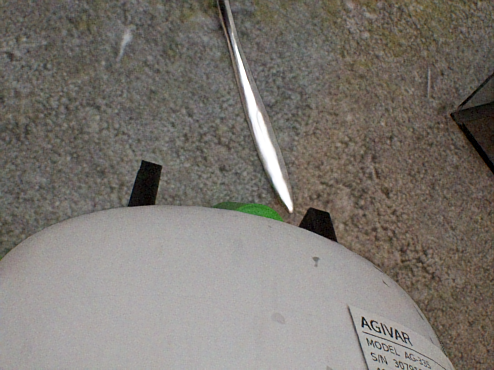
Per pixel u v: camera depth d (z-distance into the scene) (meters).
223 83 0.247
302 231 0.066
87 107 0.232
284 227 0.065
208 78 0.246
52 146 0.228
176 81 0.242
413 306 0.068
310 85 0.259
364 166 0.266
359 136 0.265
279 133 0.254
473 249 0.281
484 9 0.285
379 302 0.059
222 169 0.247
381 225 0.268
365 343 0.051
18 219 0.224
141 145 0.238
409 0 0.273
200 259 0.053
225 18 0.239
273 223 0.065
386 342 0.053
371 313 0.056
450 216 0.278
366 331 0.053
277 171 0.250
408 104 0.272
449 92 0.278
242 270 0.053
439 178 0.276
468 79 0.281
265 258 0.056
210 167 0.246
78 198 0.231
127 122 0.236
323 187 0.260
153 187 0.085
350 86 0.264
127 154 0.236
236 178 0.249
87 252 0.054
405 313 0.062
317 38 0.260
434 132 0.276
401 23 0.271
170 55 0.241
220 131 0.247
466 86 0.281
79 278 0.051
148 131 0.239
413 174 0.272
